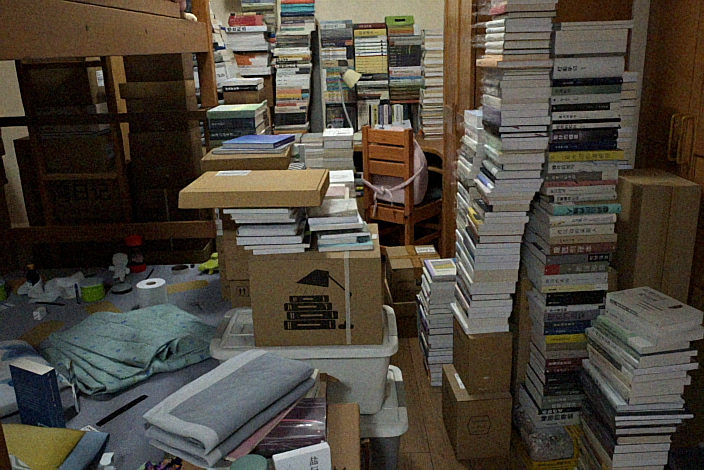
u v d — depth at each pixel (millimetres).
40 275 3008
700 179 2017
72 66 2917
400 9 4181
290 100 4011
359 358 1796
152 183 3166
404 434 2270
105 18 1648
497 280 2004
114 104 2989
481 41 2357
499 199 1929
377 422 1836
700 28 1973
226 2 4162
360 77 4157
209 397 1244
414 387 2578
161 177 3157
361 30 4069
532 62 1822
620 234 2140
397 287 2950
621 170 2217
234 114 2405
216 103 2910
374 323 1779
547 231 1946
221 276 2598
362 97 4193
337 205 1939
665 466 2053
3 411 1770
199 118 2893
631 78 2172
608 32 1816
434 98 3942
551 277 1950
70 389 1973
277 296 1755
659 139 2263
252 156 2100
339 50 4106
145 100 3049
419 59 4116
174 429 1161
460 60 2650
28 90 2967
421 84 4070
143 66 3005
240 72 3955
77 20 1479
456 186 2838
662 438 1697
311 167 3647
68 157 3130
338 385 1830
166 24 2194
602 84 1861
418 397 2504
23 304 2664
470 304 2025
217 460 1134
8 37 1178
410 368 2730
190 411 1199
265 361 1380
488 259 1983
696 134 2018
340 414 1518
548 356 1996
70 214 3213
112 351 2113
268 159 2077
